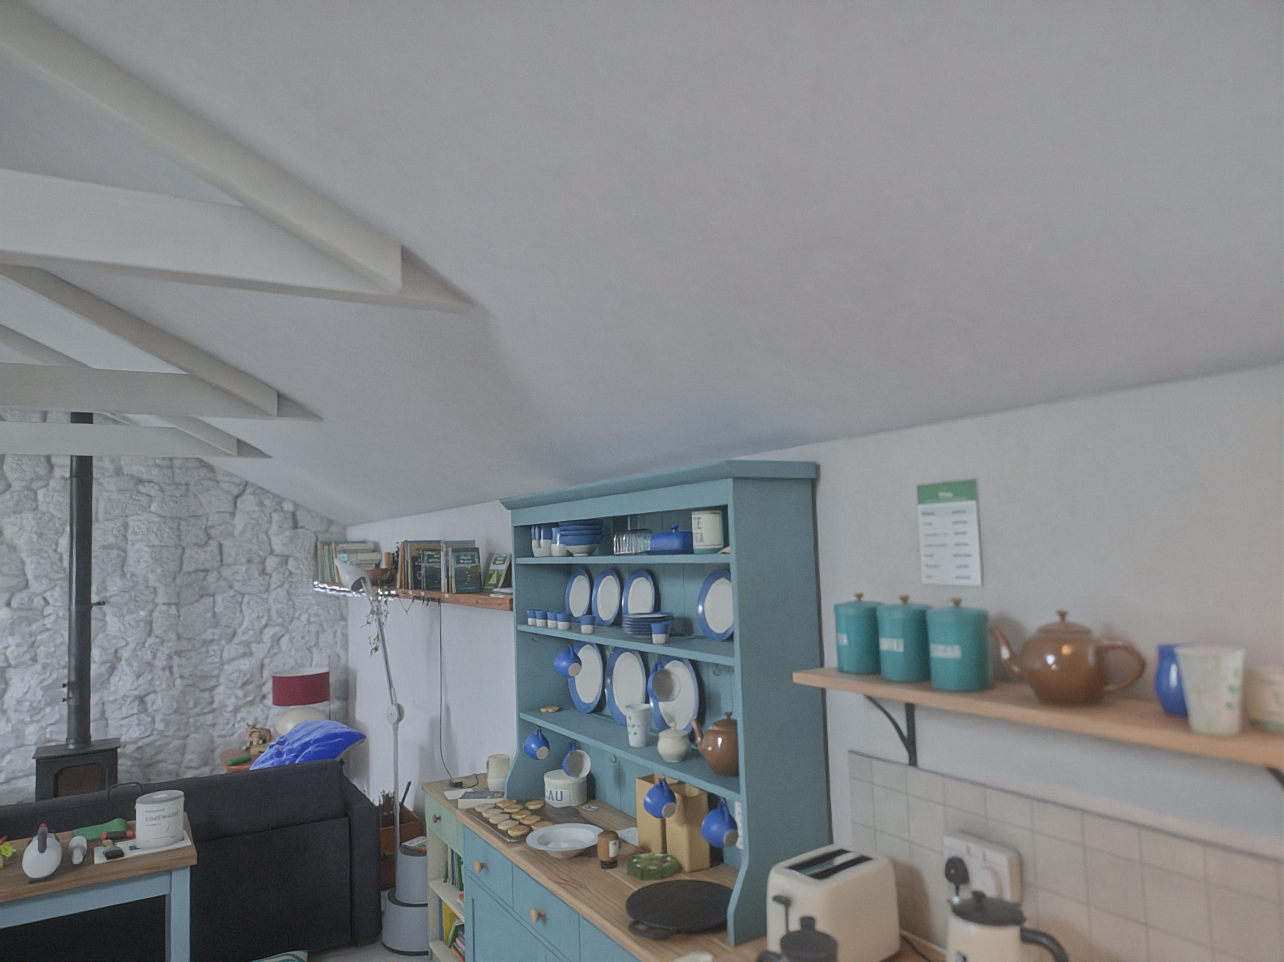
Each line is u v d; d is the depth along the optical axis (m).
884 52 1.028
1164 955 1.387
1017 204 1.171
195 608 6.114
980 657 1.543
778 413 2.041
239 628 6.255
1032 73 0.982
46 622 5.661
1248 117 0.937
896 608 1.677
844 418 1.940
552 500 2.787
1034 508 1.600
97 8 1.534
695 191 1.395
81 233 1.693
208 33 1.482
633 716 2.459
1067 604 1.543
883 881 1.730
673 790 2.440
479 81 1.341
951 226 1.256
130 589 5.913
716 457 2.452
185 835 3.147
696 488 2.102
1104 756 1.483
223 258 1.821
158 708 5.943
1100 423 1.492
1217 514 1.331
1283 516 1.255
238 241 1.839
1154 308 1.259
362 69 1.419
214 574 6.171
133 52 1.622
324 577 6.265
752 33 1.072
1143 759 1.426
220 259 1.818
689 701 2.501
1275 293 1.150
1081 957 1.508
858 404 1.856
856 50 1.040
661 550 2.313
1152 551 1.415
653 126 1.291
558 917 2.292
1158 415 1.408
